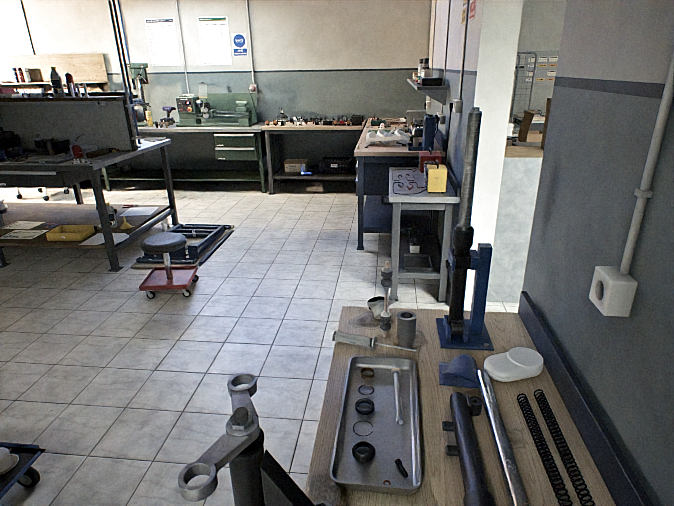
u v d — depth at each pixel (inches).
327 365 99.62
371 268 146.91
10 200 231.91
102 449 78.57
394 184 125.17
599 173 39.63
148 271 147.55
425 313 58.43
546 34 218.53
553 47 220.31
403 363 47.61
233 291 133.36
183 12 232.62
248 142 226.93
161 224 184.58
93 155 144.51
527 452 37.31
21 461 70.04
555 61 222.28
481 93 99.58
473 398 41.46
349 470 35.86
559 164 49.00
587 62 42.67
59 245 147.75
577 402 39.58
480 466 34.13
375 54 230.24
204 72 242.86
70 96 151.30
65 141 153.27
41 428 83.43
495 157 104.47
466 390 44.51
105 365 100.92
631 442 33.41
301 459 75.87
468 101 107.58
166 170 181.25
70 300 129.78
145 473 73.82
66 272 147.87
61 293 133.96
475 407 40.69
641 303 32.59
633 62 34.54
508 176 111.57
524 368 45.38
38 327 116.37
